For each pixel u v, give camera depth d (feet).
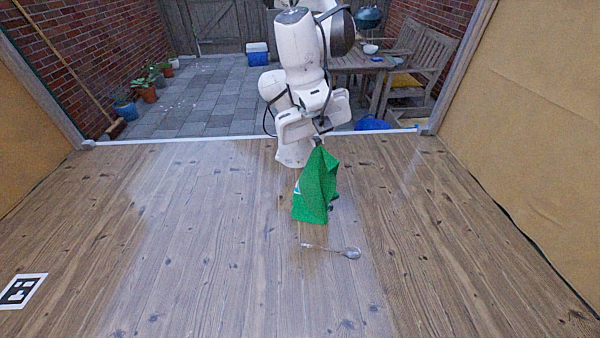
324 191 2.449
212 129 9.049
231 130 8.954
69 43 7.842
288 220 2.607
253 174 3.185
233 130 8.949
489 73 2.723
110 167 3.389
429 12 10.415
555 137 2.094
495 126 2.682
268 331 1.835
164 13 14.090
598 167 1.808
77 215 2.752
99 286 2.134
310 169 2.331
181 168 3.324
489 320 1.846
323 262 2.236
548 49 2.114
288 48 1.493
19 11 6.402
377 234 2.442
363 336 1.793
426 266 2.178
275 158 3.398
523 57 2.328
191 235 2.502
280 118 1.864
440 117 3.524
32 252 2.411
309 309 1.941
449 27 9.209
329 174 2.313
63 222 2.683
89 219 2.703
